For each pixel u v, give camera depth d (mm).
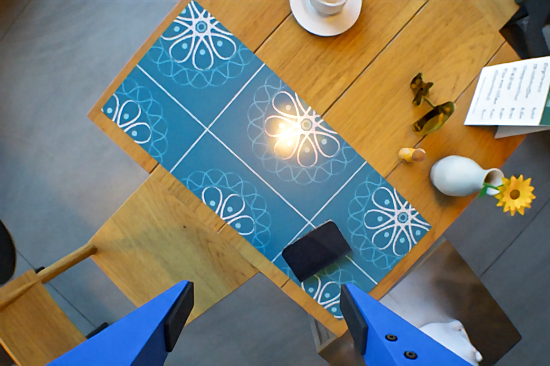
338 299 515
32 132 1190
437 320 640
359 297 111
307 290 512
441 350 76
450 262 622
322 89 469
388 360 76
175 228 781
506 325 647
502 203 293
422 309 636
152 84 463
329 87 469
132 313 94
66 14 1127
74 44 1145
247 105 470
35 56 1147
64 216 1240
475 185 385
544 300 1330
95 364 66
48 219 1241
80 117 1186
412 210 495
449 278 627
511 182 283
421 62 465
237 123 473
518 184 283
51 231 1249
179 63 460
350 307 109
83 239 1255
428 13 454
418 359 72
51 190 1224
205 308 812
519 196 287
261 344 1329
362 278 510
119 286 800
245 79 464
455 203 497
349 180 487
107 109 467
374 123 477
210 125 473
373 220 497
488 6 712
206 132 474
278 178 485
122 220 776
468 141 483
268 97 468
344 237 500
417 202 495
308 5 447
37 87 1165
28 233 1249
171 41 455
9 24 1122
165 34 453
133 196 769
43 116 1182
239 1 449
